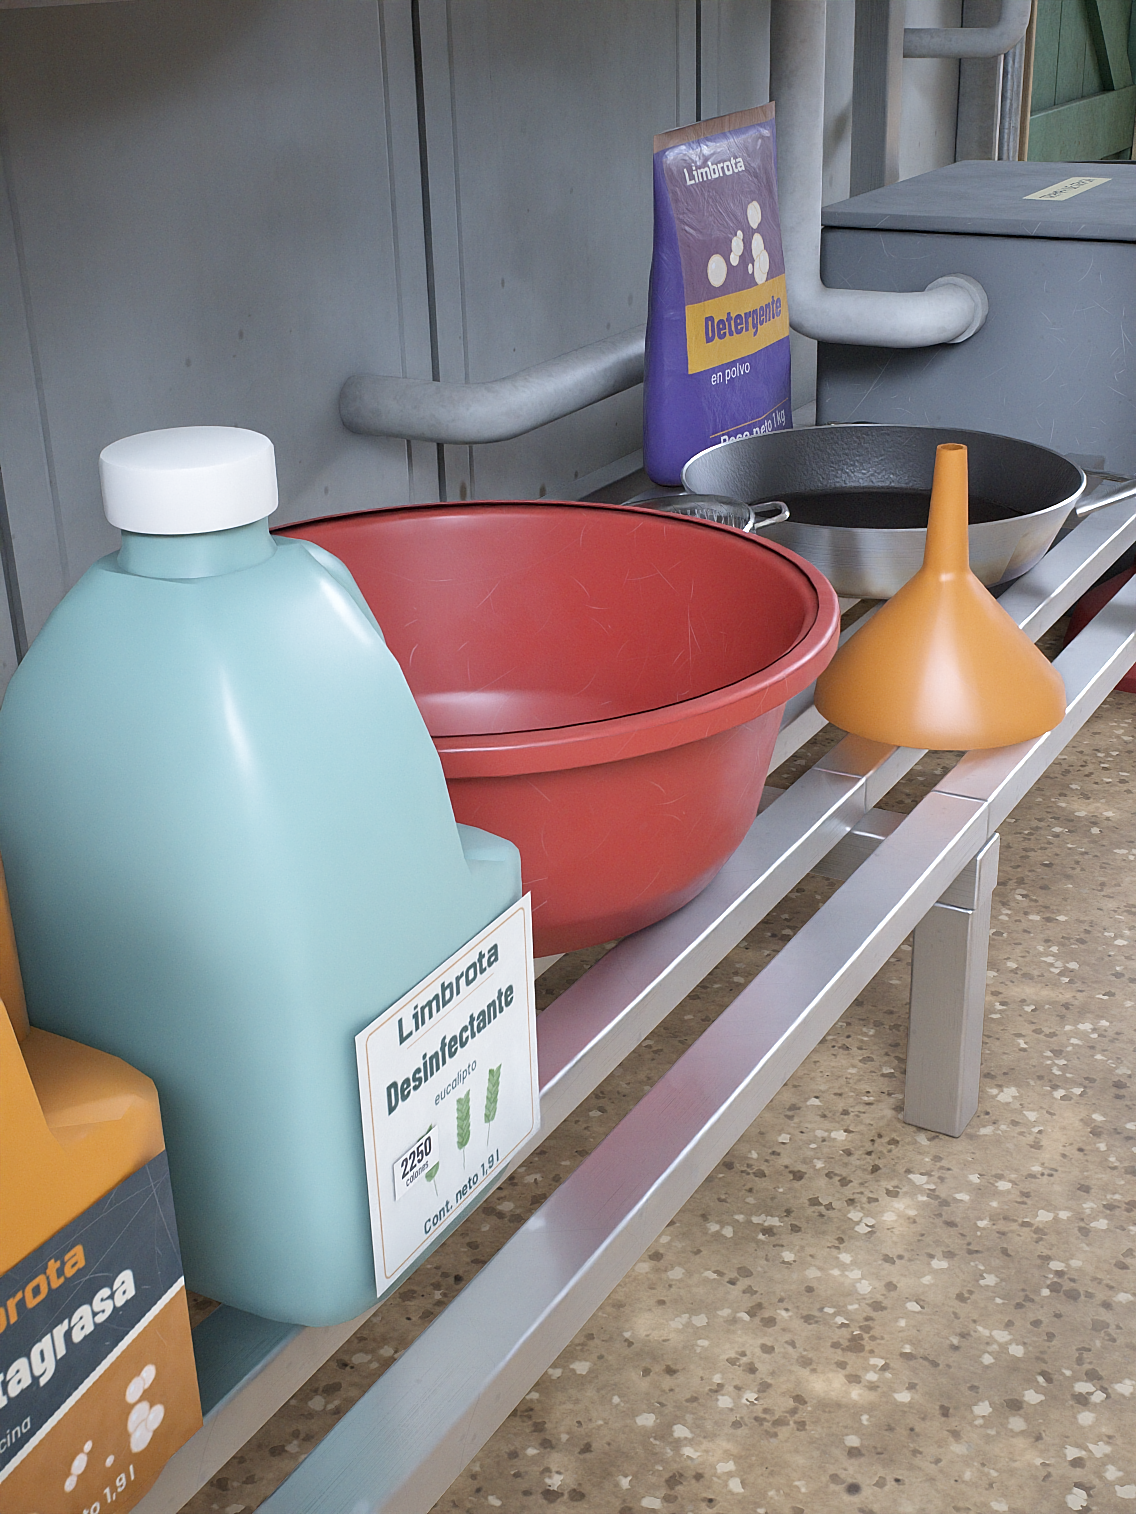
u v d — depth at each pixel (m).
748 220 1.317
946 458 0.890
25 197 1.063
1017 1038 0.972
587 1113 0.922
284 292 1.272
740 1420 0.730
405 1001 0.510
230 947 0.478
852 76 2.023
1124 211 1.471
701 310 1.281
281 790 0.468
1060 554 1.155
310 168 1.273
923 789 1.253
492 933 0.547
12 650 1.116
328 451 1.345
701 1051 0.658
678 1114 0.624
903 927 0.760
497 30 1.434
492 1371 0.515
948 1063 0.880
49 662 0.489
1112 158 3.196
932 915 0.856
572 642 0.898
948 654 0.897
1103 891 1.115
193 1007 0.494
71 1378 0.433
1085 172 1.697
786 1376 0.752
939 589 0.907
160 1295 0.457
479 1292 0.545
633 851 0.694
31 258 1.075
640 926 0.733
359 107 1.307
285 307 1.276
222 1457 0.511
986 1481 0.698
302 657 0.482
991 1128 0.901
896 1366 0.755
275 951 0.476
